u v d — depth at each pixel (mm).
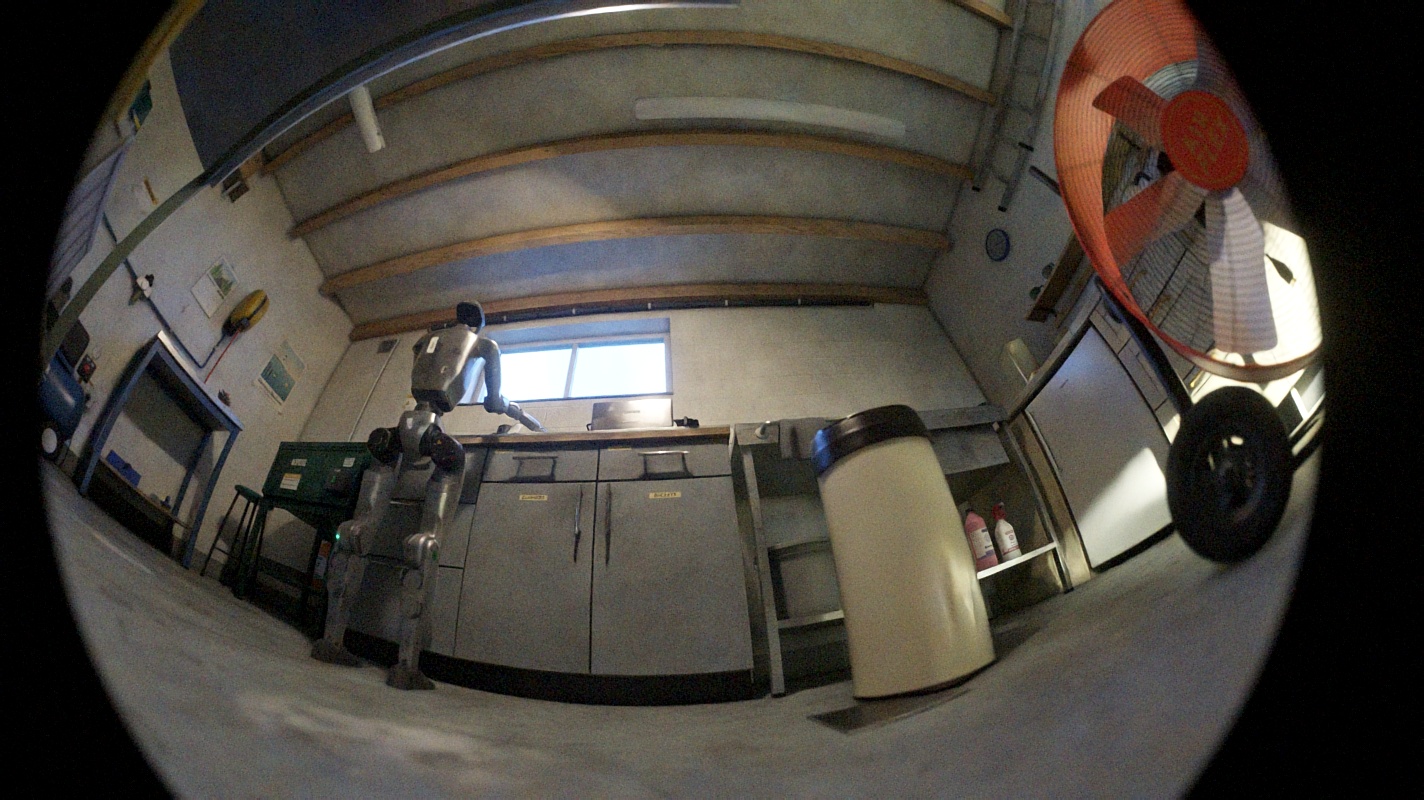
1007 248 1736
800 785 209
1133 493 679
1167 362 294
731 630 935
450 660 902
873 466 709
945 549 561
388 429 956
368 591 940
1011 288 1793
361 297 2533
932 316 2702
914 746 225
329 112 1312
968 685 369
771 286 2776
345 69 309
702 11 1318
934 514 607
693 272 2718
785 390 2235
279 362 1845
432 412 1020
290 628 788
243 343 1477
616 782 250
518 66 1472
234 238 1248
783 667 1313
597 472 1267
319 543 1494
